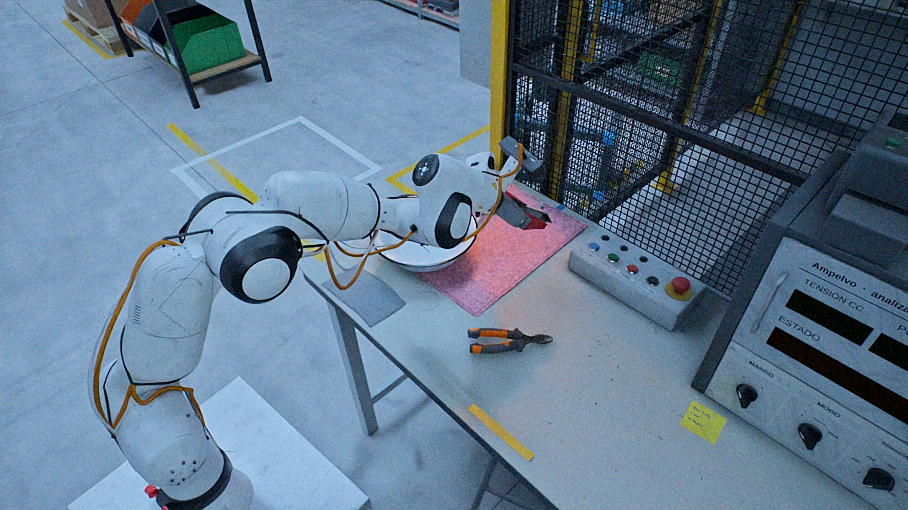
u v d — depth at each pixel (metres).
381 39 4.572
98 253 2.655
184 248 0.781
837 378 0.871
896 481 0.883
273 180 0.812
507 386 1.139
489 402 1.112
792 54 3.305
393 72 4.097
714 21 2.370
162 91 3.936
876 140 0.746
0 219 2.867
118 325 2.316
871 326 0.790
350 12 5.064
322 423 1.964
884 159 0.731
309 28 4.786
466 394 1.127
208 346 2.227
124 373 0.800
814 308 0.842
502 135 1.673
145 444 0.788
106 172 3.176
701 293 1.256
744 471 0.996
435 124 3.517
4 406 2.030
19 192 3.044
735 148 1.171
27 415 2.001
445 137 3.397
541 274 1.379
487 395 1.124
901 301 0.742
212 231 0.776
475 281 1.360
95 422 1.977
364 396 1.772
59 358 2.191
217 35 3.666
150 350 0.767
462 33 1.577
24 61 4.391
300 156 3.265
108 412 0.835
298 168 3.171
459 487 1.785
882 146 0.735
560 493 0.973
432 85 3.927
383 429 1.943
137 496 1.111
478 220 1.521
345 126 3.517
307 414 1.991
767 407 1.008
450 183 1.030
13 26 4.991
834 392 0.889
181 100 3.826
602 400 1.111
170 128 3.536
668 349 1.202
